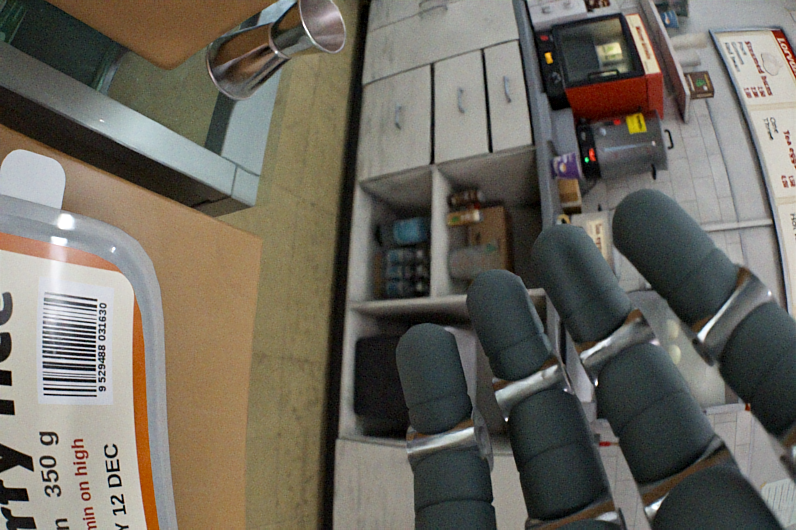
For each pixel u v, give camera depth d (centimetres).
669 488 5.3
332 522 151.0
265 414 138.3
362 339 166.4
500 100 153.7
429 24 182.6
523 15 159.1
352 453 147.3
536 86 148.4
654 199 6.2
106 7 15.5
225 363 23.5
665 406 6.2
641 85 144.9
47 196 11.7
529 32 163.3
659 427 6.1
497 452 124.3
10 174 10.3
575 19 161.5
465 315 172.7
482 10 169.3
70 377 11.8
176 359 20.7
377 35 198.3
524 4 171.2
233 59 23.3
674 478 5.4
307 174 171.2
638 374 6.9
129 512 12.5
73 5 14.6
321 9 23.2
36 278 11.2
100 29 16.8
